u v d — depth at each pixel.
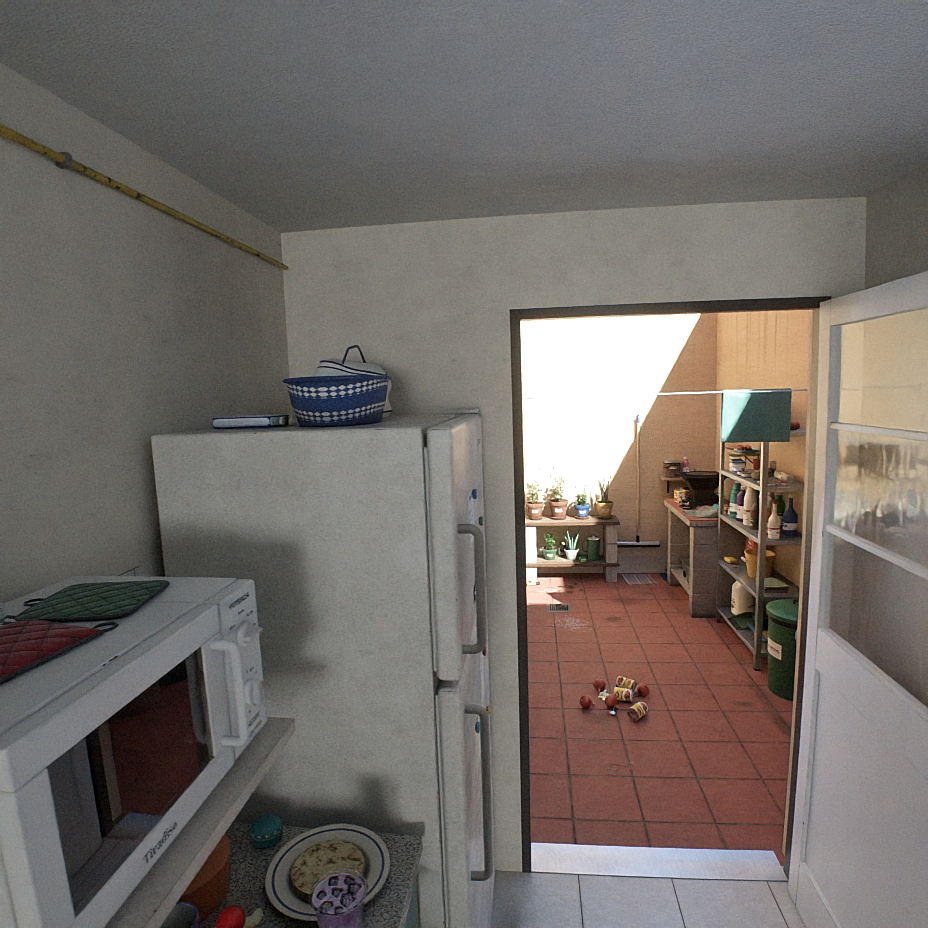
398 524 1.197
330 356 2.027
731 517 4.244
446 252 1.936
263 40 0.895
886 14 0.853
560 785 2.680
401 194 1.655
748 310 1.853
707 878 2.104
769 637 3.397
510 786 2.148
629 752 2.905
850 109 1.176
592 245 1.878
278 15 0.836
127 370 1.214
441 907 1.300
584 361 5.560
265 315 1.871
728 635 4.218
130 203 1.223
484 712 1.266
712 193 1.717
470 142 1.319
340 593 1.231
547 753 2.928
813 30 0.901
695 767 2.759
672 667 3.777
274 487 1.219
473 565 1.515
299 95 1.074
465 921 1.297
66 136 1.042
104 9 0.792
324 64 0.974
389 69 0.999
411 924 1.189
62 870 0.536
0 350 0.908
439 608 1.209
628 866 2.183
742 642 4.091
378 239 1.957
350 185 1.565
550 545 5.686
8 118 0.916
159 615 0.793
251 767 0.885
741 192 1.711
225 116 1.140
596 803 2.548
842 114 1.199
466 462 1.402
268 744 0.945
